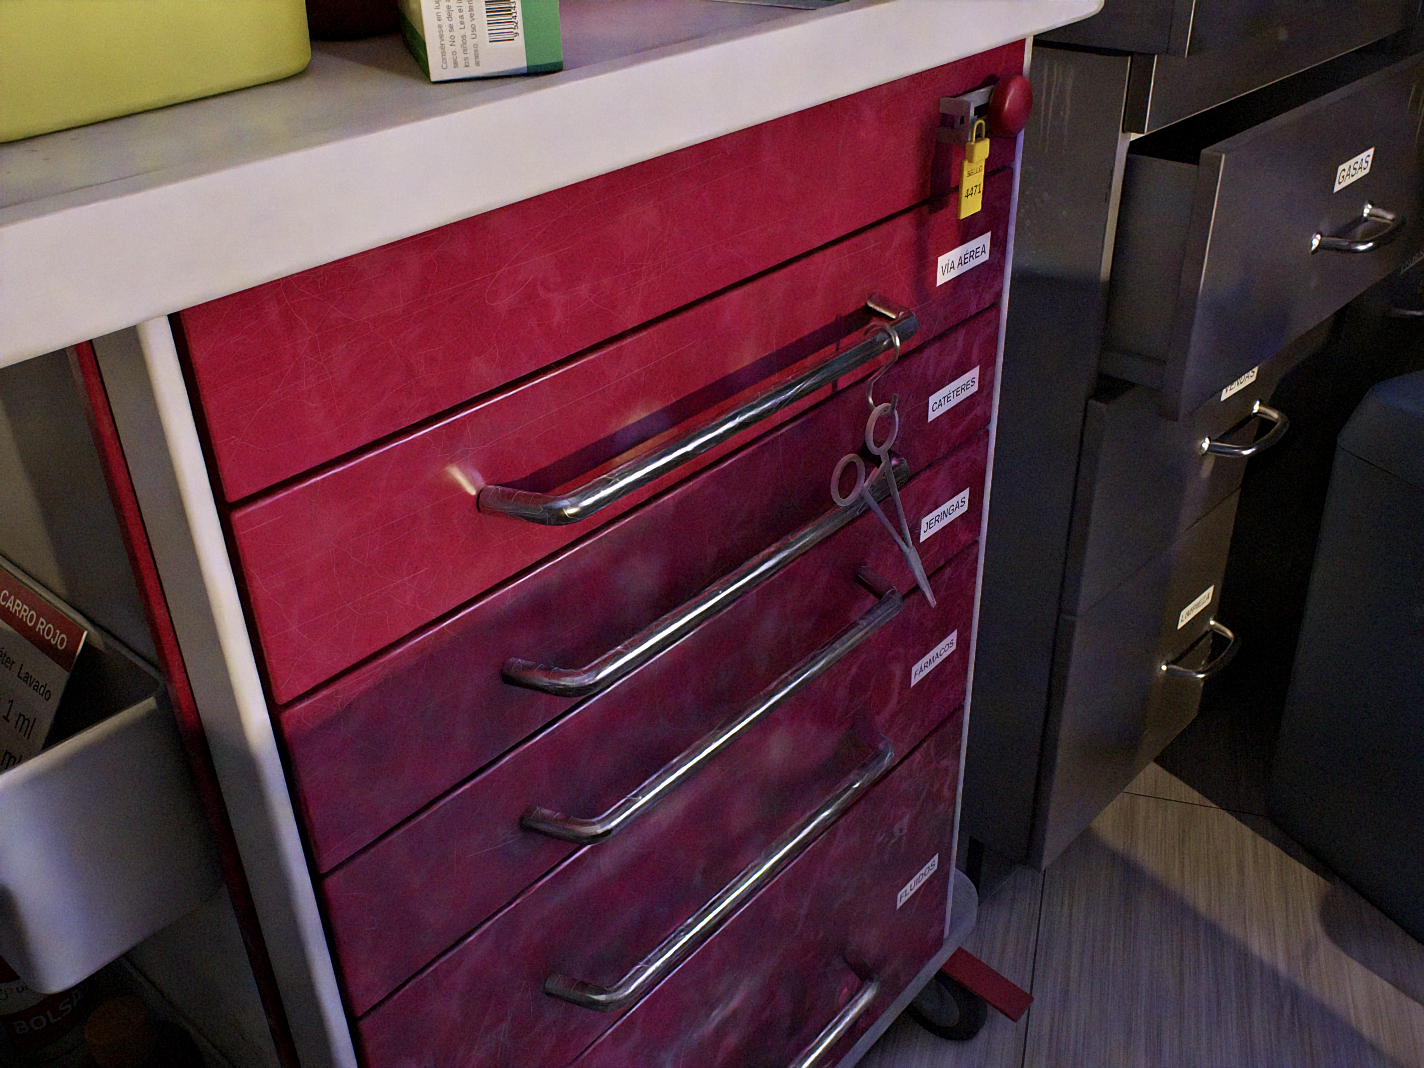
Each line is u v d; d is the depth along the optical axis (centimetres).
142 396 43.8
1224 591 143.5
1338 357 144.7
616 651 60.1
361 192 43.6
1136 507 116.9
